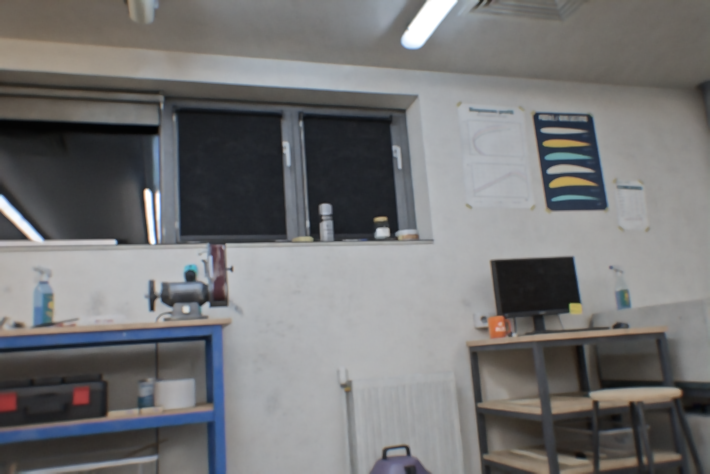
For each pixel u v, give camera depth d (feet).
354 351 9.594
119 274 8.811
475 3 8.929
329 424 9.250
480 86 11.317
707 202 12.353
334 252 9.830
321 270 9.705
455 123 10.995
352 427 9.137
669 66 11.635
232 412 8.879
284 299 9.437
